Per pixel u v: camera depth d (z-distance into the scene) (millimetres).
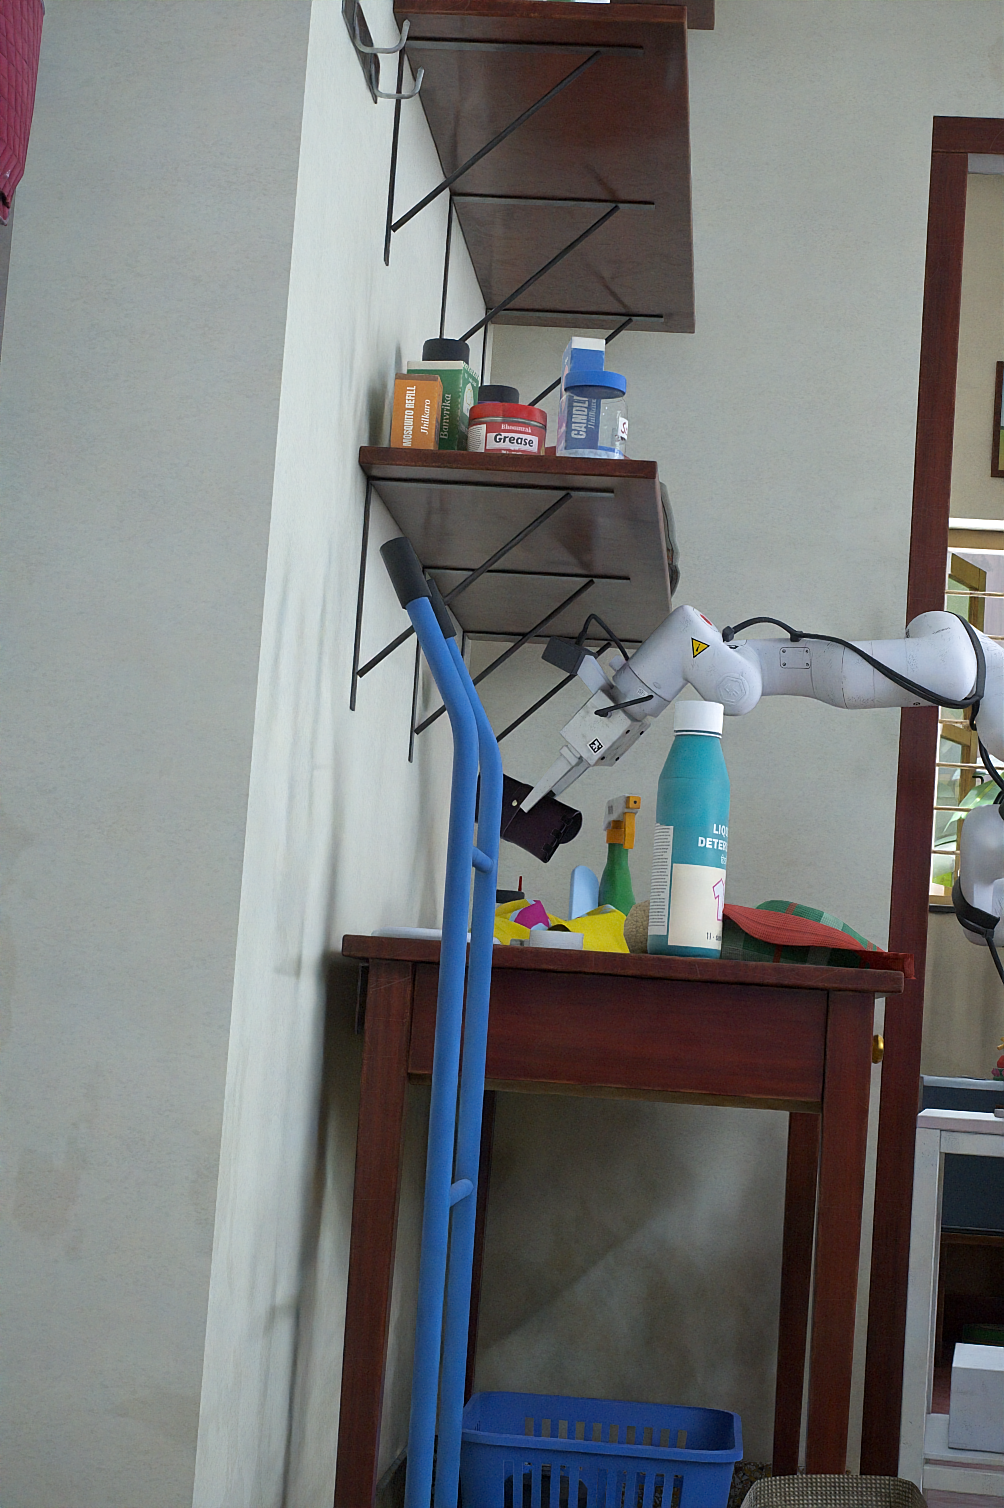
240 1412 2305
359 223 2570
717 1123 3782
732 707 3249
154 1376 2117
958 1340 6483
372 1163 2605
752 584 3862
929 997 6589
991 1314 6484
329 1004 2687
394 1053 2614
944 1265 5967
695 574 3870
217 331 2206
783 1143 3772
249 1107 2254
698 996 2610
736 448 3885
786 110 3934
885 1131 3763
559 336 3924
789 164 3925
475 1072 2472
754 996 2606
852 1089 2576
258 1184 2327
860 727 3827
